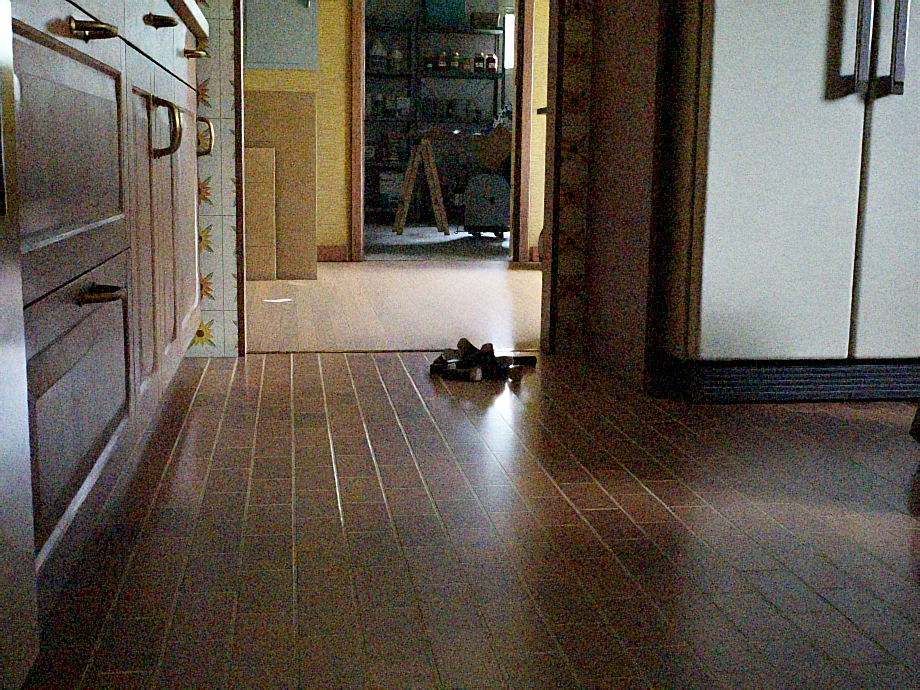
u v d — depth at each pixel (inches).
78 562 62.55
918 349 106.29
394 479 79.88
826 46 100.31
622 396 109.40
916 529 70.56
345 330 148.28
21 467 38.82
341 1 237.57
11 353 37.57
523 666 50.64
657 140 106.65
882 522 71.87
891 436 94.86
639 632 54.50
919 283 105.24
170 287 93.92
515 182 250.76
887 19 100.74
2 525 36.17
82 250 53.95
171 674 49.23
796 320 104.02
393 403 104.63
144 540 66.33
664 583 60.92
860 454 88.78
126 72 68.84
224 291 126.35
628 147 114.44
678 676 49.86
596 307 126.98
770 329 103.78
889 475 82.85
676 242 107.54
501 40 411.36
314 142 206.86
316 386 111.80
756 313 103.33
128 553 64.12
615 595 59.13
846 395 107.45
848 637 54.22
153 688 47.90
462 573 61.94
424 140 327.78
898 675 50.20
